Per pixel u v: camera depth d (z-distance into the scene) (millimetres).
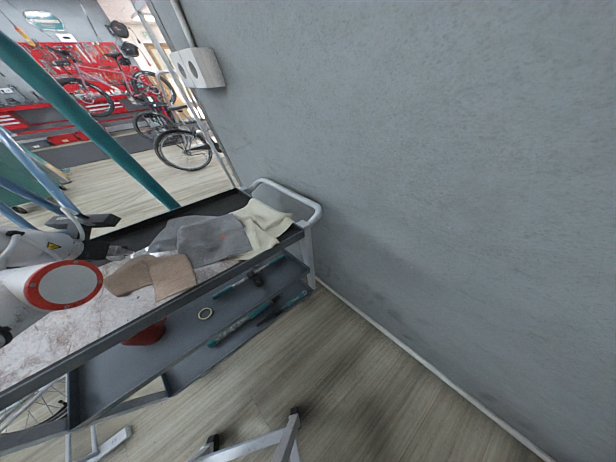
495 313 363
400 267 481
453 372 700
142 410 792
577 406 377
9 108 3419
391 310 715
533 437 603
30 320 199
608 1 120
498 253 280
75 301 232
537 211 215
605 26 126
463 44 172
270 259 769
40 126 4166
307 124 373
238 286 681
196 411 781
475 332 446
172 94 3935
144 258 443
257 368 882
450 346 580
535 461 642
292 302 911
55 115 4193
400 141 270
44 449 723
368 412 753
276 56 318
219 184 2329
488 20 155
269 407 779
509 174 211
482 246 290
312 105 334
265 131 493
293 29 268
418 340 728
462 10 160
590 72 140
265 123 469
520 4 141
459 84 191
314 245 827
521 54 155
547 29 140
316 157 421
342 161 374
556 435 502
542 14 138
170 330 577
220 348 800
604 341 259
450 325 501
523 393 477
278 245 431
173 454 696
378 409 758
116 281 389
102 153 3530
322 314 1056
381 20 199
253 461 674
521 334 353
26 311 195
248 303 630
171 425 754
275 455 458
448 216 296
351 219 490
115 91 4259
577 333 278
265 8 276
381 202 375
